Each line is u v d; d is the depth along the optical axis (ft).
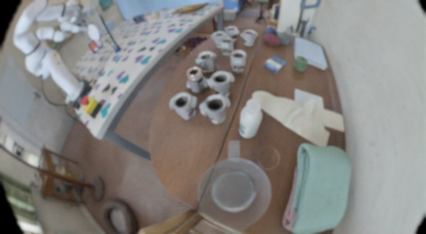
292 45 2.035
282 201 0.908
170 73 5.546
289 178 1.005
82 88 1.488
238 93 1.532
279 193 0.950
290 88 1.513
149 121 4.344
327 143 1.105
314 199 0.641
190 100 1.226
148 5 3.534
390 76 0.458
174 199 2.999
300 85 1.528
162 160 1.201
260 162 1.117
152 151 1.256
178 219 0.800
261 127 1.291
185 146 1.261
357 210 0.524
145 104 4.772
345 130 1.224
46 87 2.650
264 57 1.857
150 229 0.472
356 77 1.083
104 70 1.825
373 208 0.346
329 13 1.708
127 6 3.608
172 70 5.642
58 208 1.137
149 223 2.591
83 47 4.455
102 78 1.686
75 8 0.878
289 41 1.907
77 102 1.441
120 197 2.960
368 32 0.681
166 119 1.442
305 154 0.887
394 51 0.330
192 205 0.968
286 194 0.935
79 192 2.824
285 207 0.875
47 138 2.802
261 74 1.667
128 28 3.084
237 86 1.589
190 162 1.176
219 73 1.401
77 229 1.217
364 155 0.750
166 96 1.622
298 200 0.722
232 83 1.621
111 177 3.307
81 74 2.102
